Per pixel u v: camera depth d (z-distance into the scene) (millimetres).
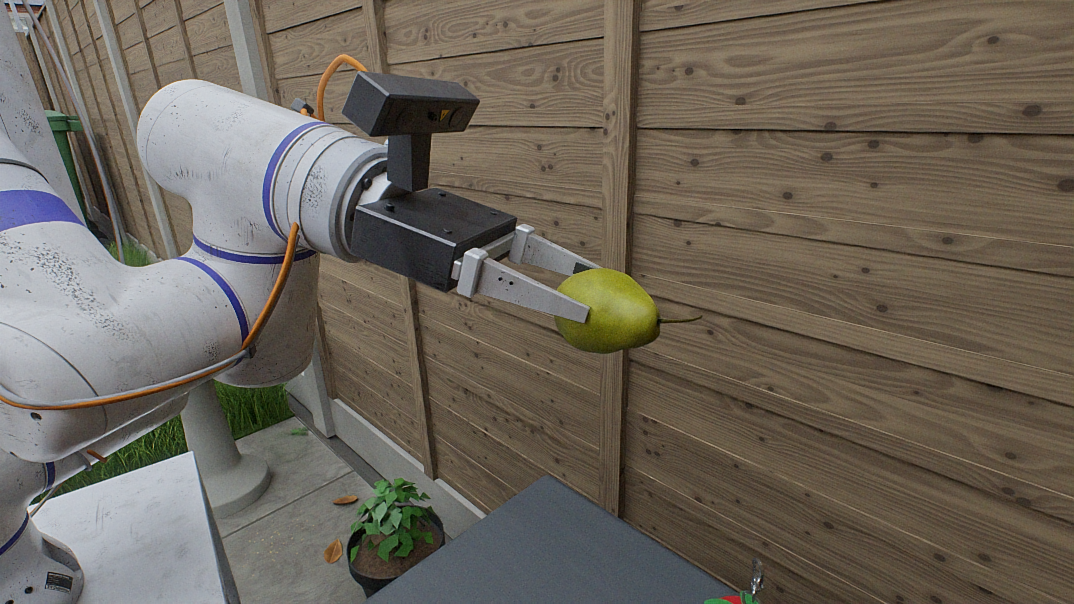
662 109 615
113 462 1643
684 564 567
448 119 394
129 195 3587
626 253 695
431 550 1112
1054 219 409
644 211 671
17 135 545
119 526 726
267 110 405
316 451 1695
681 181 626
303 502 1479
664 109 613
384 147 406
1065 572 465
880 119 468
